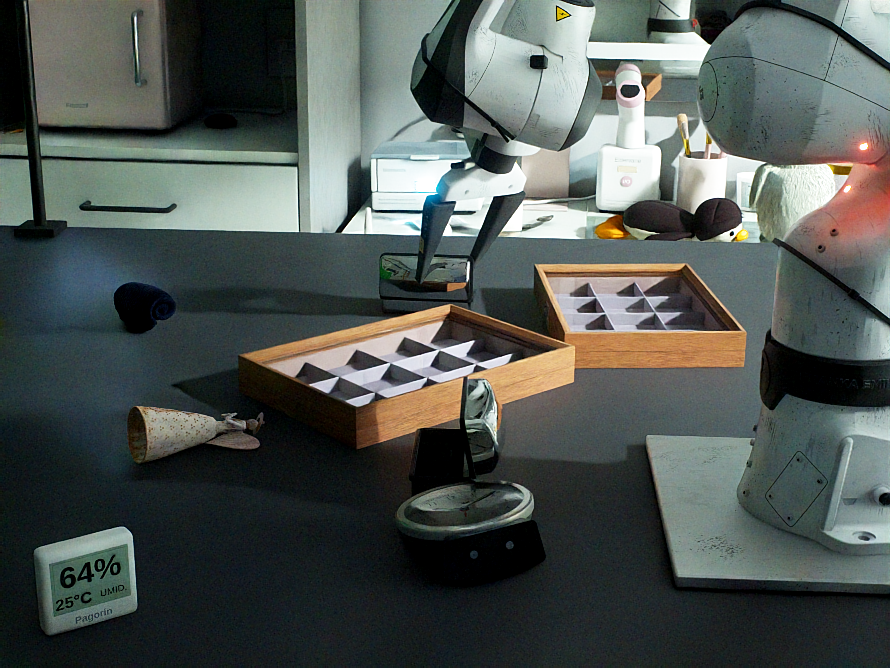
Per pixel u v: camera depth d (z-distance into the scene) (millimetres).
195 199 2146
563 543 1055
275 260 1857
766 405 1067
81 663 884
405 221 2372
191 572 1004
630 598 973
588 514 1104
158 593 973
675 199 2554
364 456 1214
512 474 1179
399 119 2565
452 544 977
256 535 1063
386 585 988
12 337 1527
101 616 930
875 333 1003
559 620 943
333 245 1939
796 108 943
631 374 1429
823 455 1024
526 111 1302
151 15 2163
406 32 2514
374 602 964
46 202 2174
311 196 2133
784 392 1043
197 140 2206
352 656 896
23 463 1192
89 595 920
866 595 981
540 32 1346
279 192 2128
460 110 1301
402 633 924
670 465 1172
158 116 2212
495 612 952
